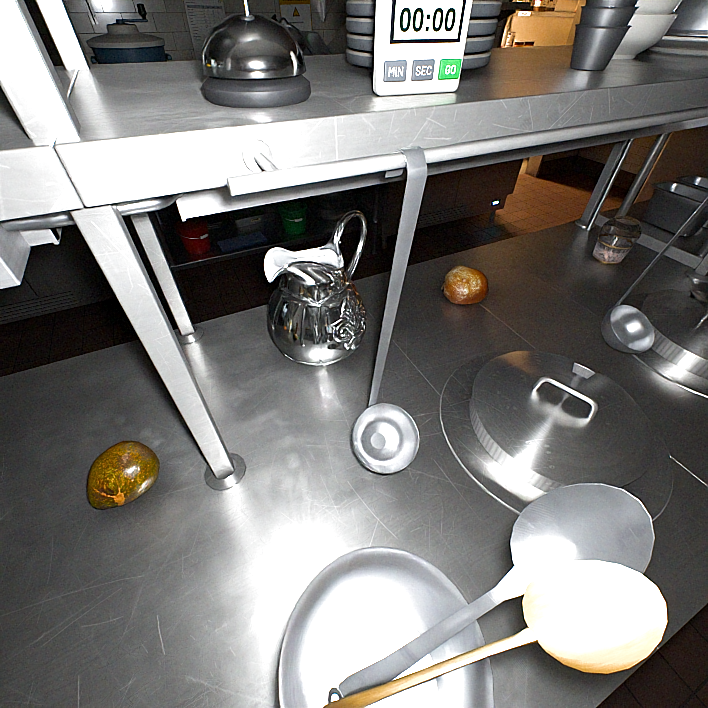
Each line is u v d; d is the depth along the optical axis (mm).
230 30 247
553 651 196
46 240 316
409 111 273
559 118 342
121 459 431
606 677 353
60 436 545
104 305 2289
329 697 335
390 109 268
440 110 284
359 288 833
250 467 510
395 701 338
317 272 526
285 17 2216
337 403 593
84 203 219
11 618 384
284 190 382
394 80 295
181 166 229
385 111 266
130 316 293
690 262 954
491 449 516
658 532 451
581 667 188
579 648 185
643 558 195
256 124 234
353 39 386
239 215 2634
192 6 2008
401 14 270
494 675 354
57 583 407
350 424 564
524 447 482
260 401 595
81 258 1875
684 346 635
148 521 456
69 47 401
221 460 465
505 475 501
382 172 420
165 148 220
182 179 234
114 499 432
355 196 2590
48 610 389
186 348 685
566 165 4148
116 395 602
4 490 484
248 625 381
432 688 345
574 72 422
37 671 354
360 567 295
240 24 248
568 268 902
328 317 560
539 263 919
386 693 275
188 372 355
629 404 536
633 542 202
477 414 529
